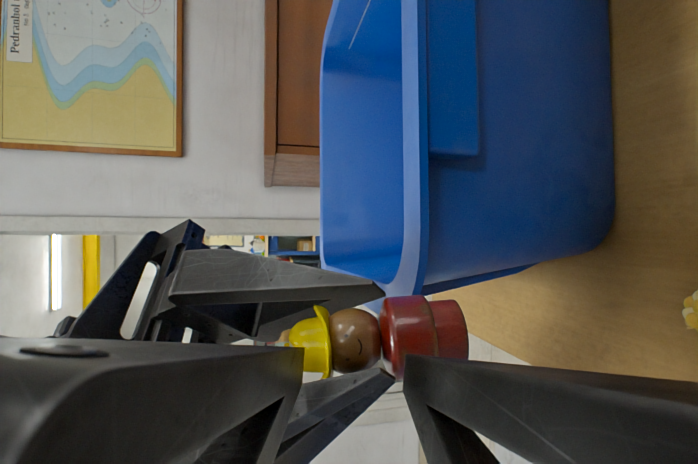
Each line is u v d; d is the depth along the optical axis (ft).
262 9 5.497
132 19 5.003
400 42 1.208
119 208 5.060
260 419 0.223
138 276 0.536
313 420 0.311
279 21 3.071
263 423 0.220
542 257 0.687
